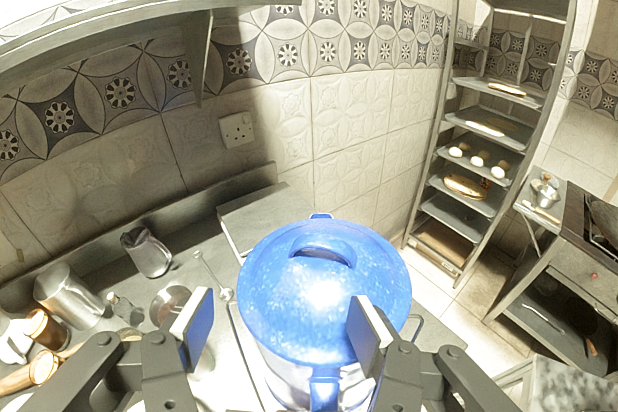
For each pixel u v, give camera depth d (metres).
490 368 0.909
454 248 1.439
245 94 0.593
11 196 0.330
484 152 1.062
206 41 0.302
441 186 1.224
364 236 0.206
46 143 0.349
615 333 0.747
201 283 0.496
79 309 0.360
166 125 0.513
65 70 0.312
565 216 0.709
